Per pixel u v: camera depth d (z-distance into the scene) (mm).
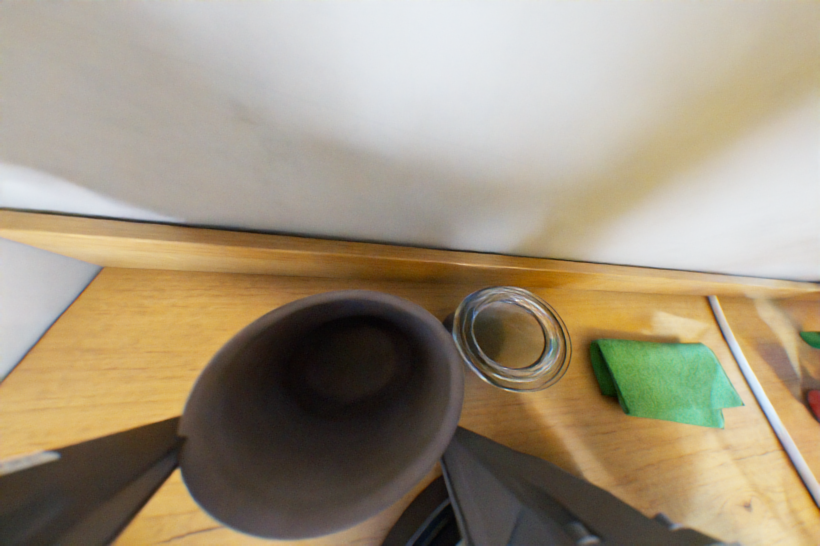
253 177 95
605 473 164
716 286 258
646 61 58
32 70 57
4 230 103
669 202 120
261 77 59
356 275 184
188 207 114
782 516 180
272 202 112
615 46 55
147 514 104
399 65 57
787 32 53
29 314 124
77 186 98
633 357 199
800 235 164
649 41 54
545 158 88
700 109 70
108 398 121
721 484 182
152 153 82
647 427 191
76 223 112
